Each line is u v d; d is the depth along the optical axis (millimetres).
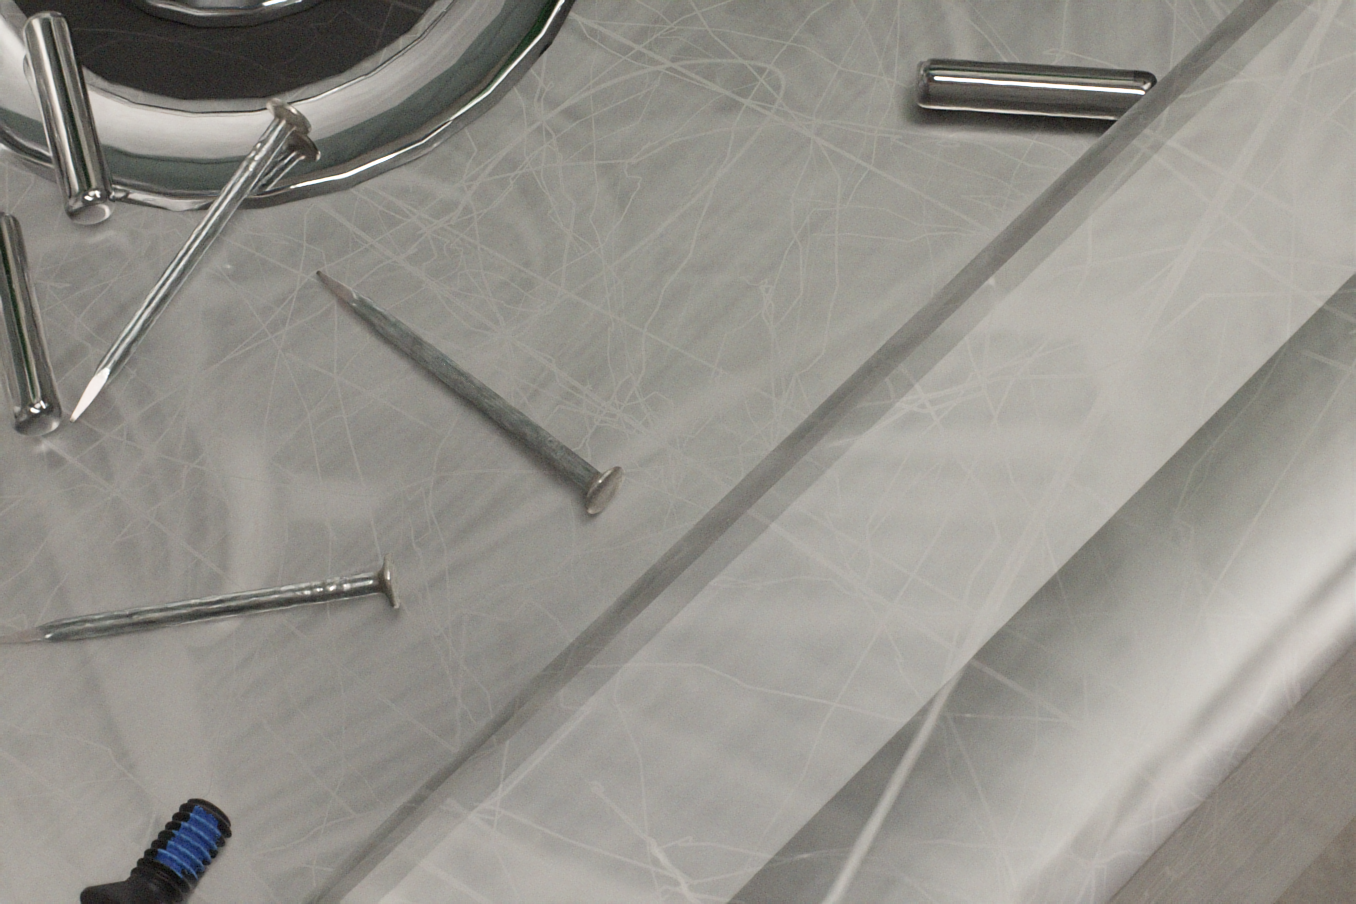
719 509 234
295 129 384
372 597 362
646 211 381
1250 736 224
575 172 384
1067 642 225
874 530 230
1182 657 224
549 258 379
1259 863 289
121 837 352
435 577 363
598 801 223
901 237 378
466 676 358
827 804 222
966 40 389
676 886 220
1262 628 224
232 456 370
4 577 365
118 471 370
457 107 386
